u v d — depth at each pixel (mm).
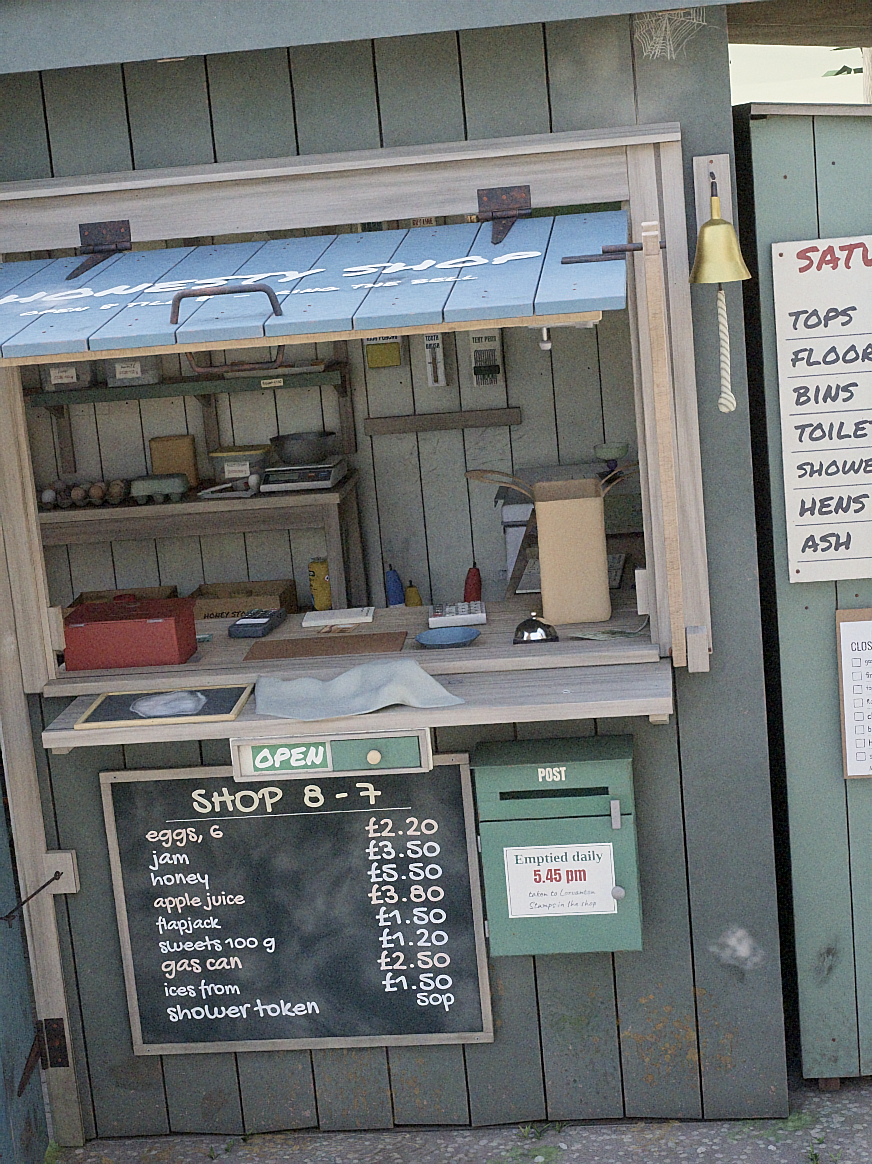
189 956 3881
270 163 3543
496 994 3848
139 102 3570
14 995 3781
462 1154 3822
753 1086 3832
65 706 3819
